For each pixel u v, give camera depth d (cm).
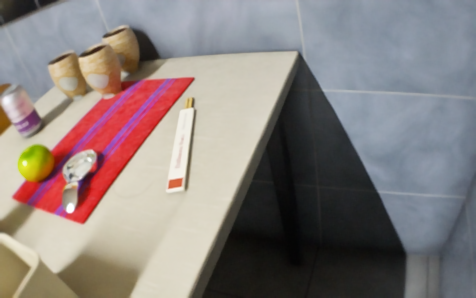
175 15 70.2
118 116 60.3
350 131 76.4
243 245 120.4
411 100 65.3
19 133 63.1
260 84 58.7
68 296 28.1
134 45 72.5
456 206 80.0
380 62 62.3
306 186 94.3
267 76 60.5
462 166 71.0
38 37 88.5
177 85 64.5
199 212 38.6
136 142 52.1
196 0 66.2
